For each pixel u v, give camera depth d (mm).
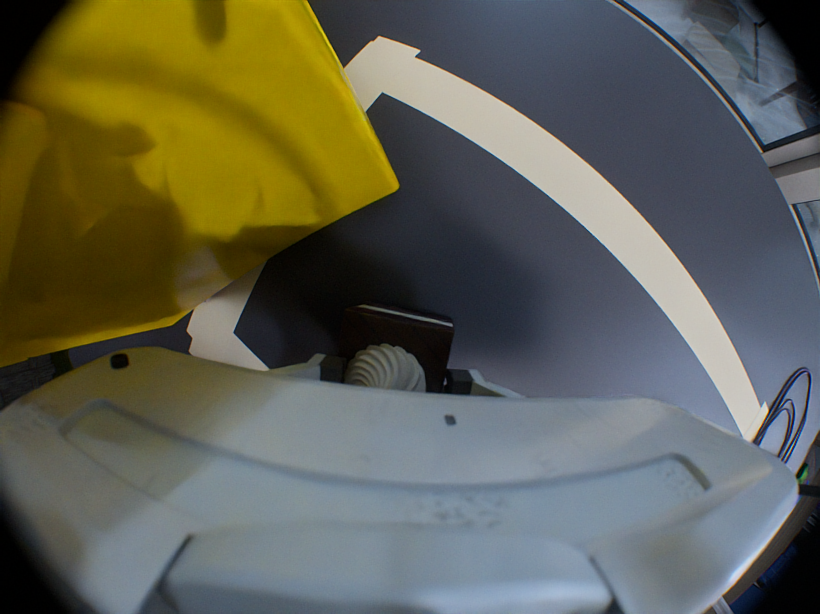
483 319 156
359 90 148
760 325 121
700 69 207
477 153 145
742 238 118
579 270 145
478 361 159
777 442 119
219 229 86
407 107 146
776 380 119
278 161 67
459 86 140
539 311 151
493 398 75
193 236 79
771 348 119
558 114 134
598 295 145
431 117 145
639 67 115
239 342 180
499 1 124
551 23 121
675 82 110
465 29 132
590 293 146
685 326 136
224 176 60
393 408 64
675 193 127
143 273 78
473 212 150
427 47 138
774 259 110
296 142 63
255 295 174
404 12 135
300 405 58
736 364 129
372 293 163
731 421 134
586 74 125
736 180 112
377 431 53
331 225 161
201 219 73
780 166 178
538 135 138
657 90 116
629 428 56
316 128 61
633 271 139
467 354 160
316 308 169
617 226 138
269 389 62
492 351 158
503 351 157
